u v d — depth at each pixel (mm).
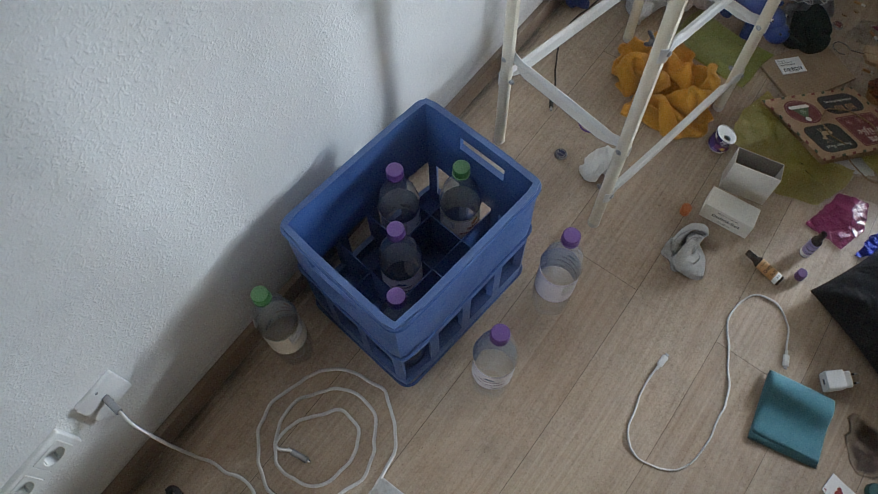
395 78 1255
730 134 1481
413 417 1279
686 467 1211
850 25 1687
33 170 678
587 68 1638
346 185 1159
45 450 945
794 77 1598
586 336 1335
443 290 1028
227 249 1099
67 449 992
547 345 1331
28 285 760
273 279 1298
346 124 1199
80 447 1038
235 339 1301
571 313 1358
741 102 1579
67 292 826
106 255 853
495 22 1496
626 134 1133
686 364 1300
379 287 1297
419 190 1500
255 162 1028
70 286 825
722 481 1195
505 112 1438
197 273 1062
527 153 1533
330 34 1001
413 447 1253
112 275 885
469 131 1148
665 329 1334
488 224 1347
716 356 1303
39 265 759
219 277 1126
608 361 1311
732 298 1356
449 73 1446
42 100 640
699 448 1225
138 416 1145
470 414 1277
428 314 1059
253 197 1079
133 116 761
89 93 687
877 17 1699
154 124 798
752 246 1407
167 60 757
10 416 852
